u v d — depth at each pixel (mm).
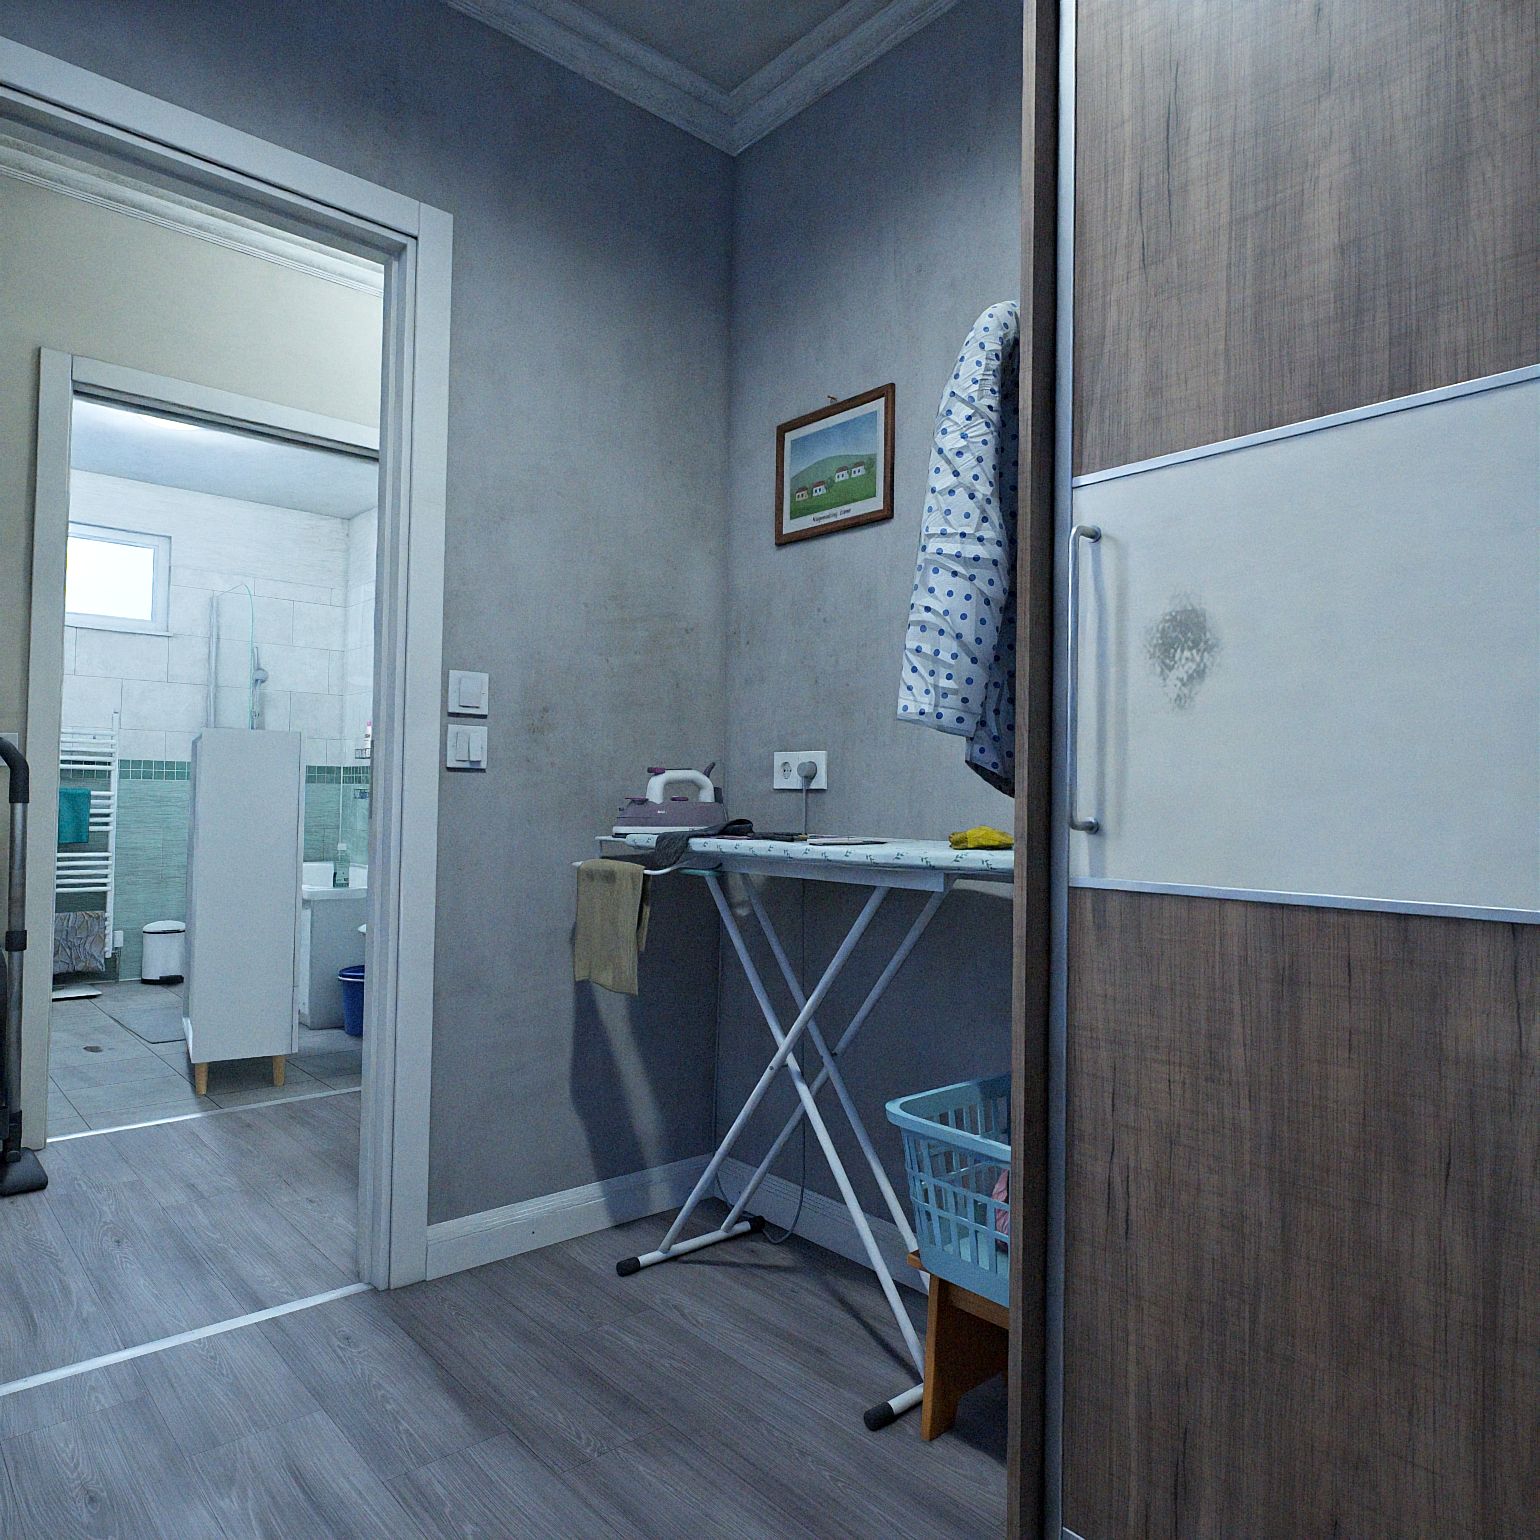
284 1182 2618
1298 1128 1030
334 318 3361
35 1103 2817
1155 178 1174
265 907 3448
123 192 2941
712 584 2608
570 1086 2335
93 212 2934
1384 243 997
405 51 2111
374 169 2068
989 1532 1404
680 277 2553
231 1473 1499
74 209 2904
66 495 2877
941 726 1226
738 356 2631
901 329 2228
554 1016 2310
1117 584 1193
